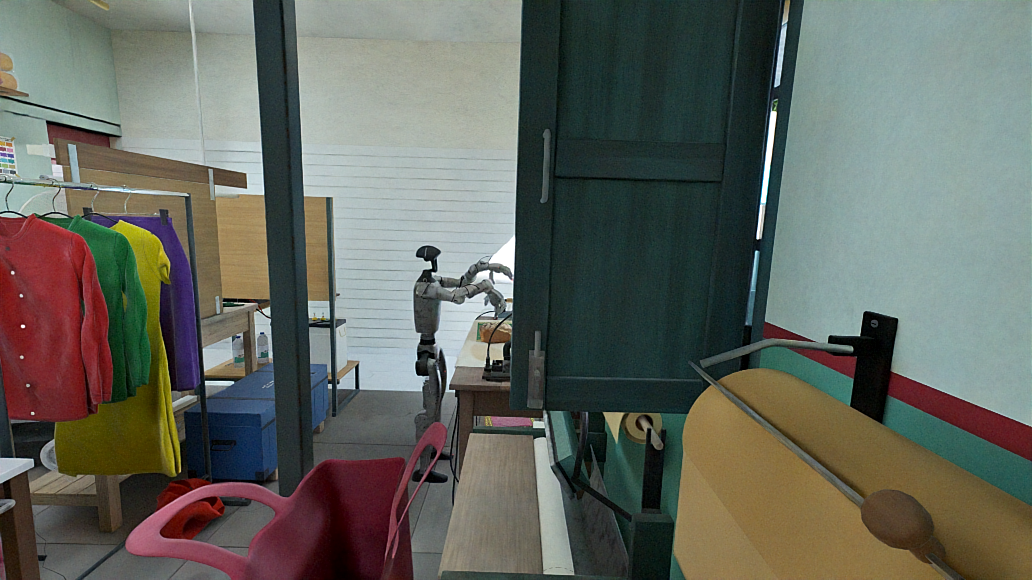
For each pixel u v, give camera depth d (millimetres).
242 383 2692
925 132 420
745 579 332
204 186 2553
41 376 1386
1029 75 339
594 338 743
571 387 744
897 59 454
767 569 305
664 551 885
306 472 584
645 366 752
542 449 1452
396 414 3303
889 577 223
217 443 2315
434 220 4543
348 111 4411
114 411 1688
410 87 4369
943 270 398
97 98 4216
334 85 4377
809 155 582
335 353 3189
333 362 3186
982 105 371
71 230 1451
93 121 4182
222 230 3089
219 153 4477
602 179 705
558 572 948
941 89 406
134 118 4452
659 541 882
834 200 534
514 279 716
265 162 517
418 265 4613
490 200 4505
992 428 355
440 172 4472
